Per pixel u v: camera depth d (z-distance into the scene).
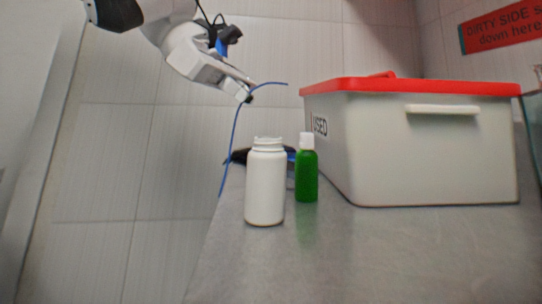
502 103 0.411
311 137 0.393
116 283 0.692
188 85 0.852
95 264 0.696
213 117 0.836
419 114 0.389
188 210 0.758
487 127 0.399
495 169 0.387
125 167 0.765
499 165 0.389
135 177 0.762
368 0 1.031
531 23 0.599
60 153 0.754
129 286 0.694
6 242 0.673
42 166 0.727
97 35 0.854
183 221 0.749
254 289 0.193
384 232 0.285
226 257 0.232
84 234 0.710
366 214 0.331
